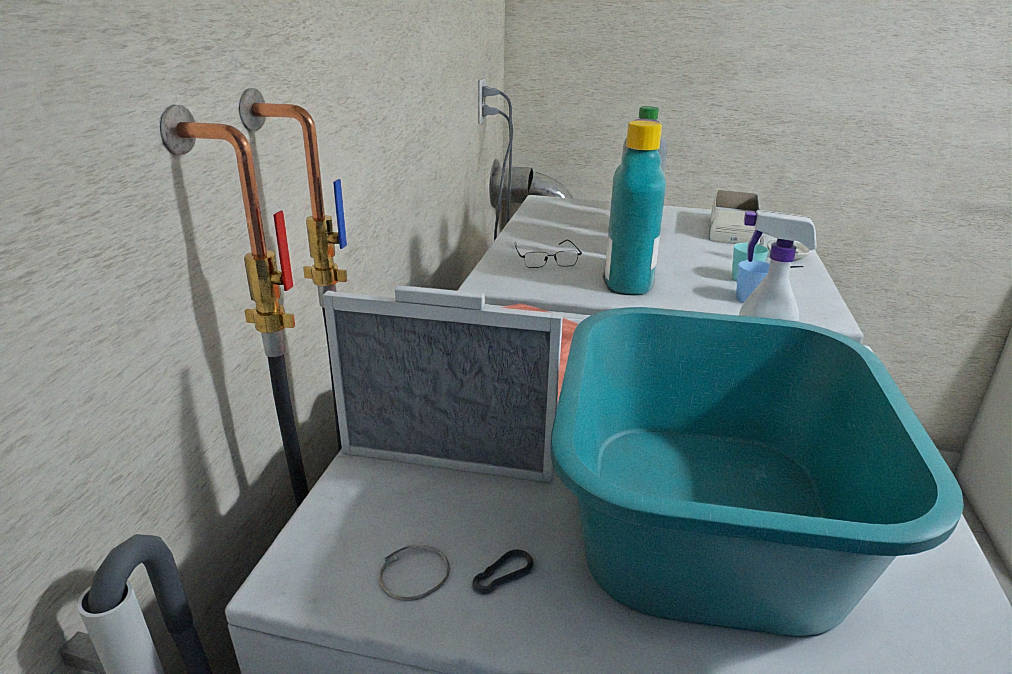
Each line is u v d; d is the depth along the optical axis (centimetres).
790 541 45.6
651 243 114.3
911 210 195.2
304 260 96.5
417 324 67.0
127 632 55.2
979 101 178.4
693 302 116.5
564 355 97.5
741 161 199.9
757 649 53.9
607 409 78.0
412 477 73.0
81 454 59.6
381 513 67.8
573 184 214.4
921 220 195.8
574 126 206.0
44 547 56.5
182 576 76.3
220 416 80.5
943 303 205.2
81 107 55.1
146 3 60.6
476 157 183.5
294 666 58.1
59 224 54.5
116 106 58.9
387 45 115.9
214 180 74.0
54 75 52.1
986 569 61.6
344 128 103.8
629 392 79.2
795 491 71.2
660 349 77.7
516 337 65.4
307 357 100.9
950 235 195.8
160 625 73.1
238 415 84.3
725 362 76.8
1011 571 187.2
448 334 66.8
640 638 54.9
